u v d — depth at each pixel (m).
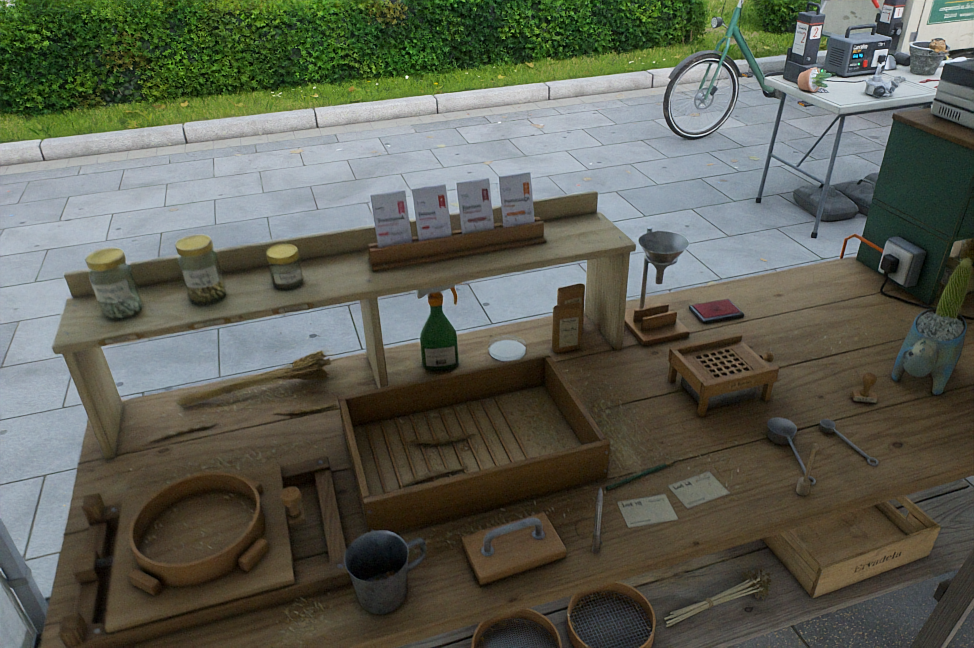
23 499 2.554
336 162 5.238
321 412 1.549
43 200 4.787
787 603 1.784
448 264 1.509
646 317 1.733
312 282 1.461
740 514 1.287
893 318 1.795
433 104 6.081
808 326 1.775
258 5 6.111
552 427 1.472
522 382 1.566
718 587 1.827
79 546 1.263
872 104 3.678
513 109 6.177
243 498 1.279
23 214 4.606
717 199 4.538
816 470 1.371
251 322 3.484
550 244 1.574
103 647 1.089
